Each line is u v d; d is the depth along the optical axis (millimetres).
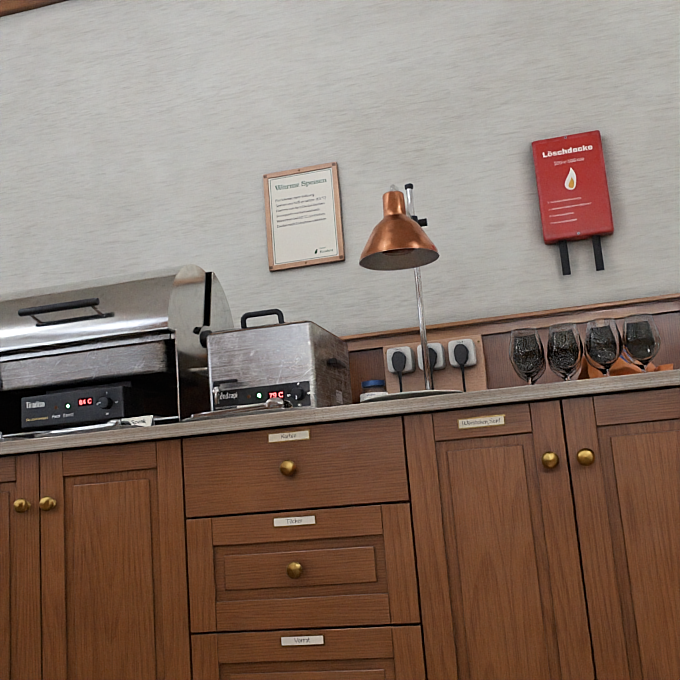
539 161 2451
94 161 2900
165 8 2924
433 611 1708
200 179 2782
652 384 1650
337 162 2665
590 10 2531
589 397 1696
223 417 1896
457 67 2611
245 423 1855
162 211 2800
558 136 2495
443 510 1742
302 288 2628
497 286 2471
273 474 1841
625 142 2441
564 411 1704
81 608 1911
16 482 2003
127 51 2936
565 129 2493
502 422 1731
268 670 1784
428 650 1699
